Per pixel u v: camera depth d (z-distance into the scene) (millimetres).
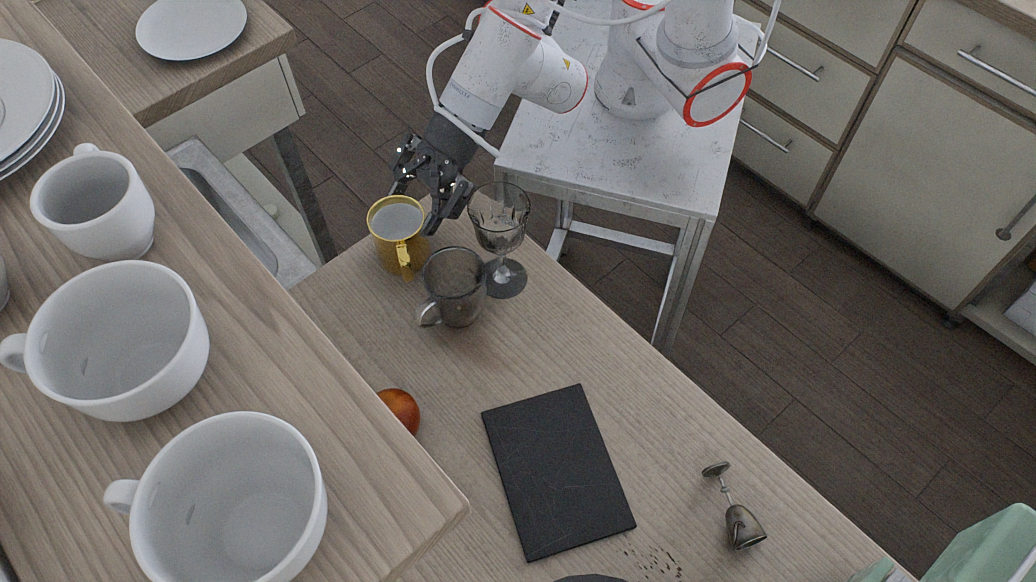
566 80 1039
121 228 461
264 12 1433
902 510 1809
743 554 895
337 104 2562
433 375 1026
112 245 466
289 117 1541
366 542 401
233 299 483
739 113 1308
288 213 2154
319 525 359
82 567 398
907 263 1982
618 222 2277
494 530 915
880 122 1790
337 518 408
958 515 1801
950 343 2040
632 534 910
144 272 429
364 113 2538
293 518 402
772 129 2065
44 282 493
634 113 1293
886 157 1836
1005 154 1604
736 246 2222
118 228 459
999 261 1768
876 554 893
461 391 1013
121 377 448
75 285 420
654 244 2062
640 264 2195
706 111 1136
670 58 1069
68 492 419
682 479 944
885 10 1618
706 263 2192
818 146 1977
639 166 1249
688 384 1012
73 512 413
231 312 478
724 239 2236
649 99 1276
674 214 1224
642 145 1273
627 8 1151
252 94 1442
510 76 973
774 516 918
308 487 397
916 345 2039
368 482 418
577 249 2227
